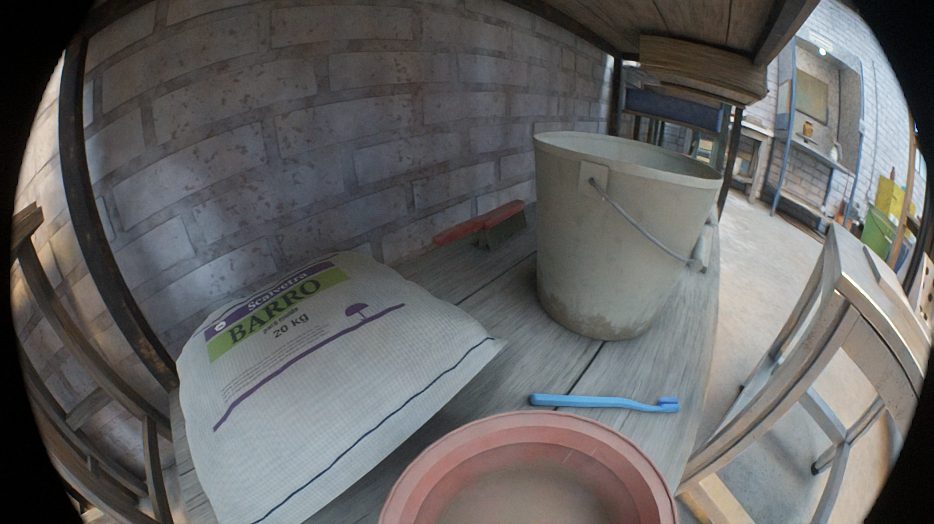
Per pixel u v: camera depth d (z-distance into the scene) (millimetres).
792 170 1625
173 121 209
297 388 169
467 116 626
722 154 908
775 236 1275
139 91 137
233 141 301
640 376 311
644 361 330
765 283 836
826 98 844
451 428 271
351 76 397
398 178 566
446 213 704
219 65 228
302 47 311
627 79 1187
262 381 164
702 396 268
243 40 233
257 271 407
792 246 1161
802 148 1300
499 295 458
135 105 142
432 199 653
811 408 257
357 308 243
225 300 374
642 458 165
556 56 773
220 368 170
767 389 167
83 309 128
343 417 177
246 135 313
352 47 372
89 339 138
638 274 289
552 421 206
